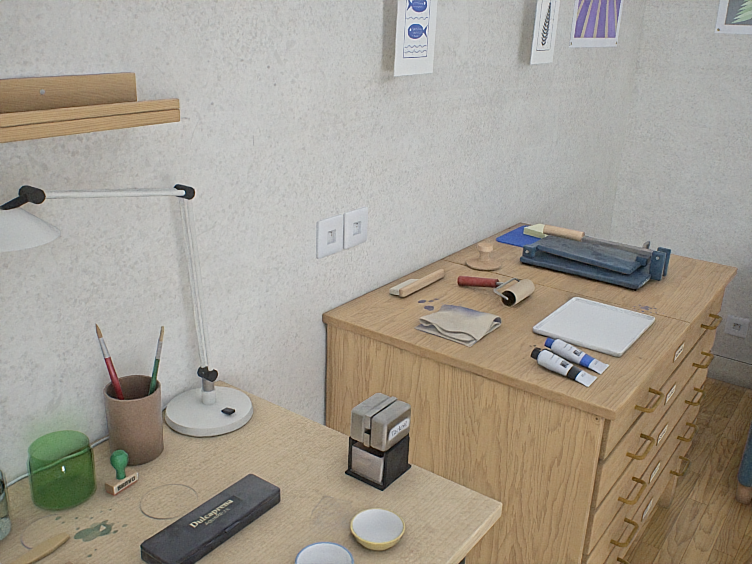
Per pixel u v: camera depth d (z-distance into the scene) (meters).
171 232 1.234
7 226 0.878
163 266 1.238
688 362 1.839
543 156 2.435
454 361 1.449
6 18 0.935
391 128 1.685
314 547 0.958
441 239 2.001
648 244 1.993
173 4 1.132
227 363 1.422
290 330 1.557
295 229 1.493
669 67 2.915
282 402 1.594
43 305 1.073
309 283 1.573
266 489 1.060
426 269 1.925
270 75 1.335
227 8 1.219
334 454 1.190
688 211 3.016
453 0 1.770
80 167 1.069
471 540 1.019
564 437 1.361
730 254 2.965
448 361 1.458
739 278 2.970
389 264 1.815
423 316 1.575
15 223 0.885
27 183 1.009
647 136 3.033
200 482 1.108
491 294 1.775
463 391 1.468
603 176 2.979
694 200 2.991
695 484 2.412
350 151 1.581
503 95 2.099
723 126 2.858
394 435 1.098
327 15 1.421
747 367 3.031
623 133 3.058
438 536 1.016
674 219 3.057
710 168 2.925
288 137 1.412
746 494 2.308
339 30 1.460
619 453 1.442
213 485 1.102
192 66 1.189
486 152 2.096
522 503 1.456
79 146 1.060
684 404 1.940
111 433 1.127
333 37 1.450
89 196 0.981
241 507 1.020
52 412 1.128
